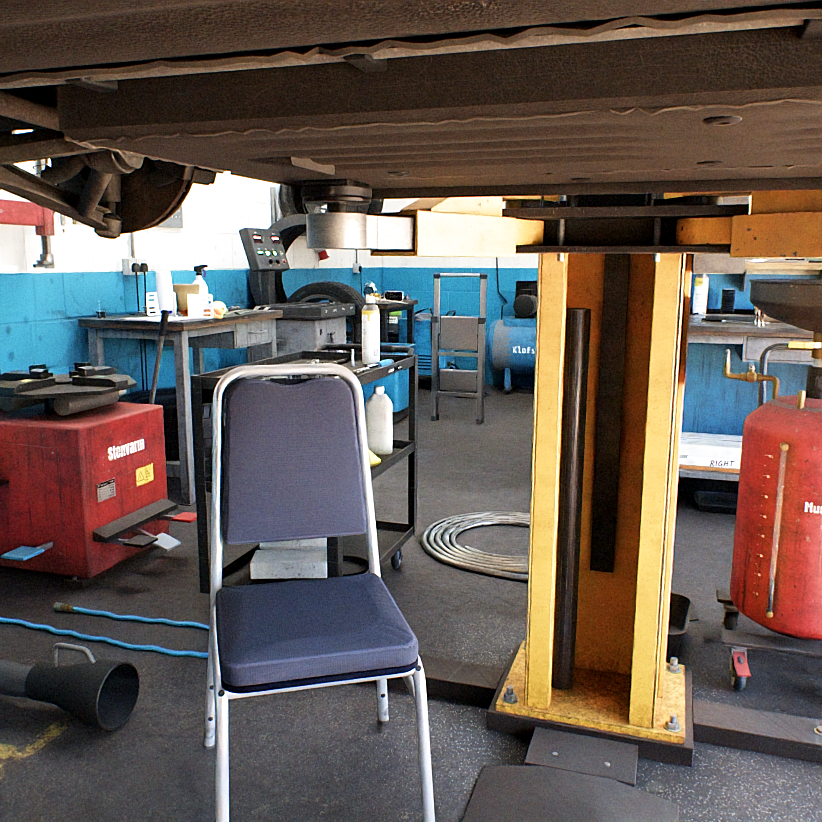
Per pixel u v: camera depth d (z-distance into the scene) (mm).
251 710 2149
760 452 2203
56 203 1387
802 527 2136
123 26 475
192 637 2564
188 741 2009
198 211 4903
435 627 2640
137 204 1549
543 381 1887
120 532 2997
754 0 409
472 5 423
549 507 1934
